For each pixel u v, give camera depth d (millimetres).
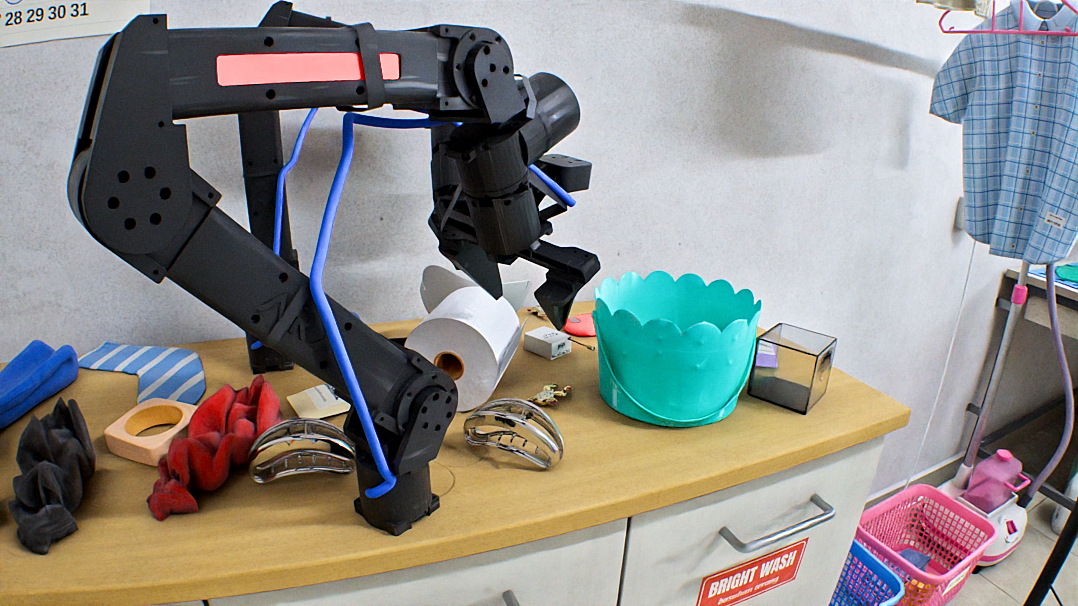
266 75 304
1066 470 1890
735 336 608
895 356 1497
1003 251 1087
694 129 1033
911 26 1165
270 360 720
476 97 417
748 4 993
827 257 1265
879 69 1163
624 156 998
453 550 468
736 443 610
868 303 1375
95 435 550
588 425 643
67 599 349
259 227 671
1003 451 1475
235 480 510
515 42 867
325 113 797
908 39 1173
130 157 246
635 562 583
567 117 493
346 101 348
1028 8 935
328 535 453
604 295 726
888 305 1413
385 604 481
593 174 987
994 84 1045
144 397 632
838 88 1133
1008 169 1042
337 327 367
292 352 360
